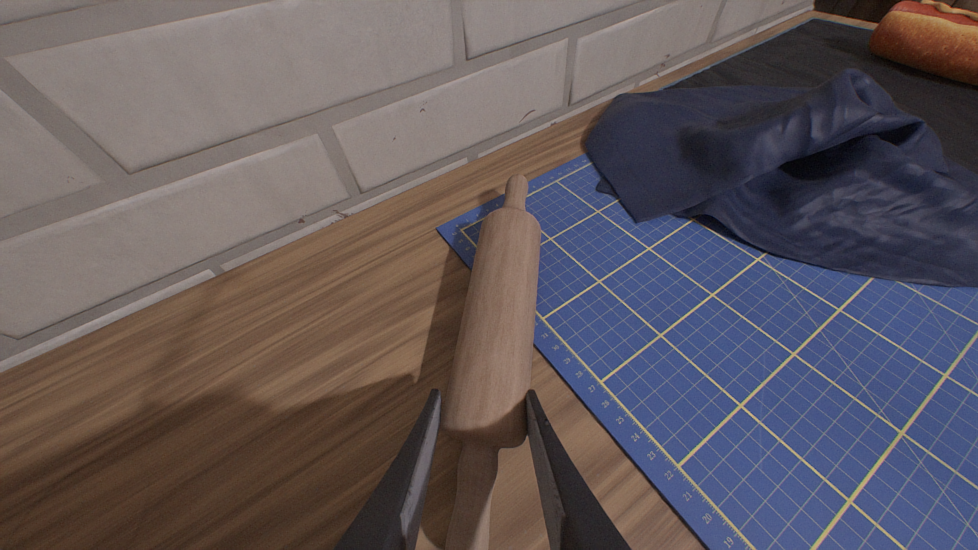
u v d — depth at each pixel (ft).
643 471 0.527
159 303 0.813
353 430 0.604
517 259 0.631
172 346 0.737
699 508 0.493
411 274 0.814
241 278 0.843
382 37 0.757
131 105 0.606
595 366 0.633
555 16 0.960
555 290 0.743
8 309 0.697
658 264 0.767
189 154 0.704
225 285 0.833
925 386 0.573
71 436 0.632
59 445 0.624
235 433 0.615
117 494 0.568
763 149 0.820
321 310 0.768
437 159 1.055
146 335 0.759
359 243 0.890
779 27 1.553
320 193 0.914
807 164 0.862
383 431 0.600
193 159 0.714
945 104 1.086
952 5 1.422
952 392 0.564
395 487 0.315
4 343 0.741
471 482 0.464
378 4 0.713
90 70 0.554
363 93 0.811
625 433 0.560
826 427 0.546
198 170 0.732
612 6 1.048
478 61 0.927
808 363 0.609
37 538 0.537
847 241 0.760
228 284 0.834
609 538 0.259
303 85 0.732
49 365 0.729
